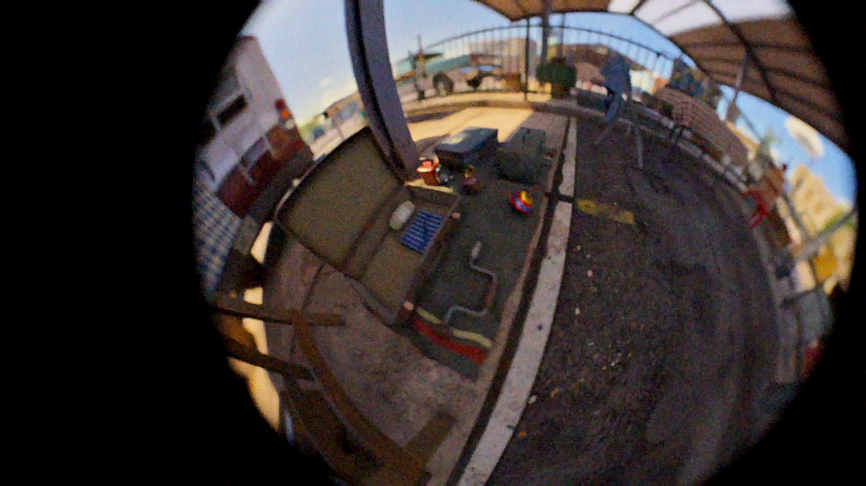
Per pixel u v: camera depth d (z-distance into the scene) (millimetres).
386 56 334
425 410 130
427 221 593
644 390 166
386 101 490
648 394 148
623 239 584
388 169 557
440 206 662
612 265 508
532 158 674
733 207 802
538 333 364
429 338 307
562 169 902
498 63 3381
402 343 280
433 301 399
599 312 397
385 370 187
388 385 149
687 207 738
